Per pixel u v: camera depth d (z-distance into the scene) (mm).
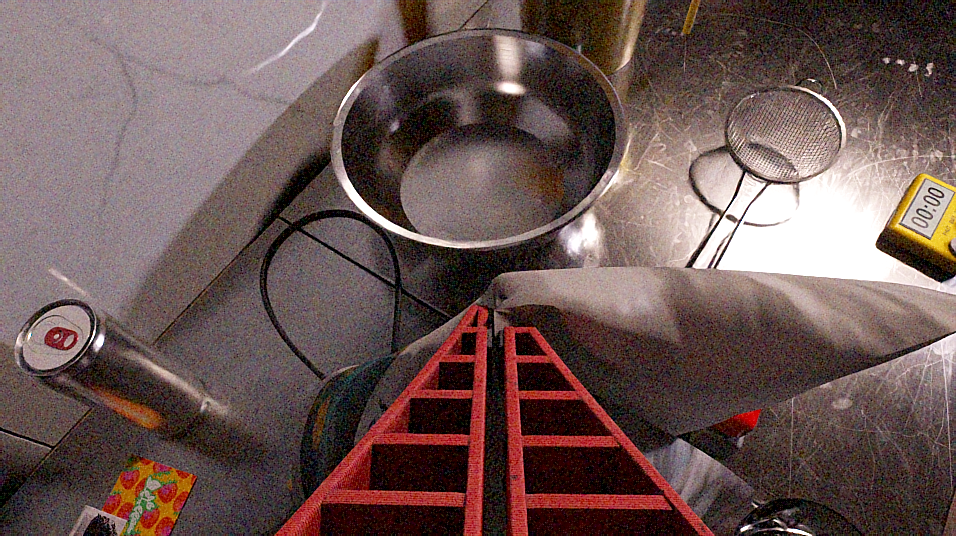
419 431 102
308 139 584
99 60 376
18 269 395
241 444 460
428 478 90
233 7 441
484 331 123
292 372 488
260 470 449
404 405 97
